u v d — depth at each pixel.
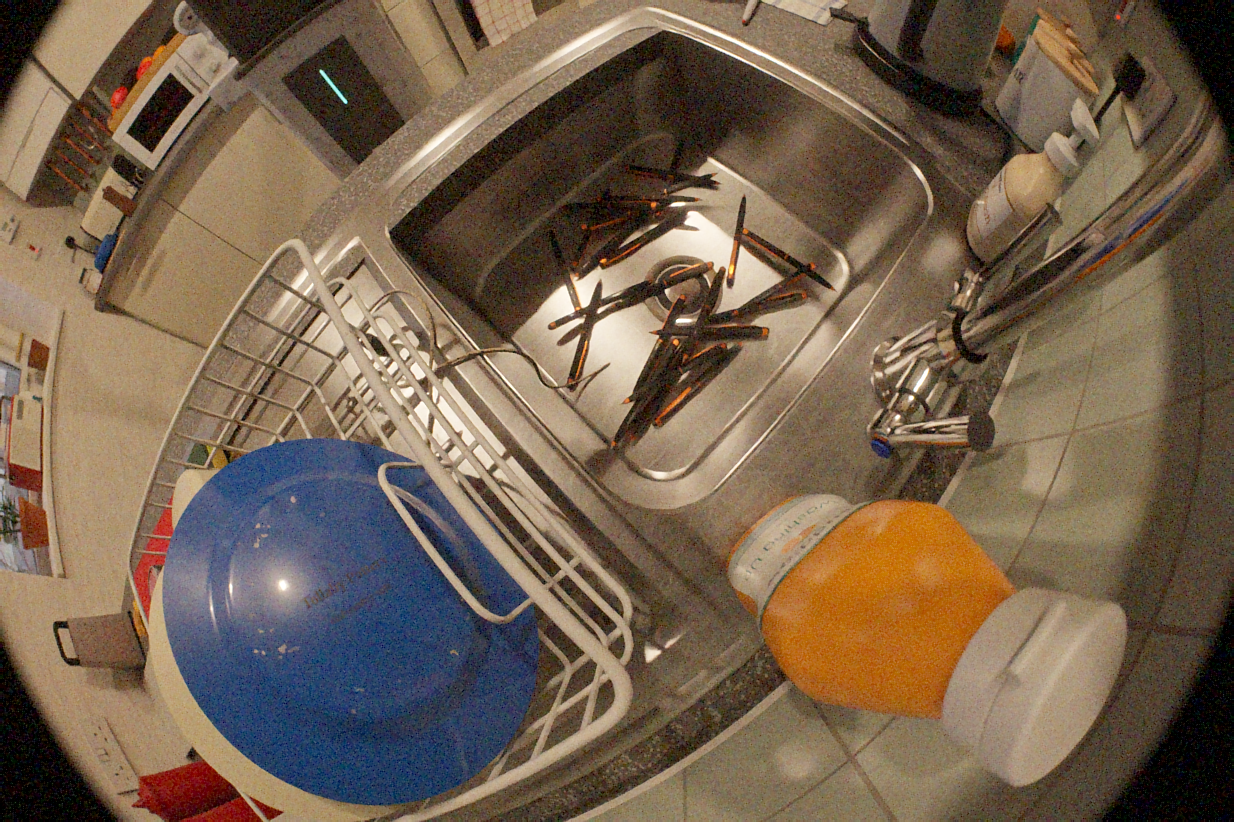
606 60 0.354
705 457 0.408
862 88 0.309
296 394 0.311
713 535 0.235
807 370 0.287
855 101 0.300
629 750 0.205
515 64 0.373
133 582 0.160
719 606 0.224
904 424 0.166
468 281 0.479
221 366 0.336
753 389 0.423
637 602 0.237
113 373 0.606
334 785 0.079
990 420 0.104
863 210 0.370
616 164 0.518
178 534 0.110
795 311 0.437
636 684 0.217
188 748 0.194
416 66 0.622
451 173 0.338
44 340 0.352
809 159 0.379
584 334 0.453
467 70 1.262
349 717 0.100
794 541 0.159
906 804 0.061
